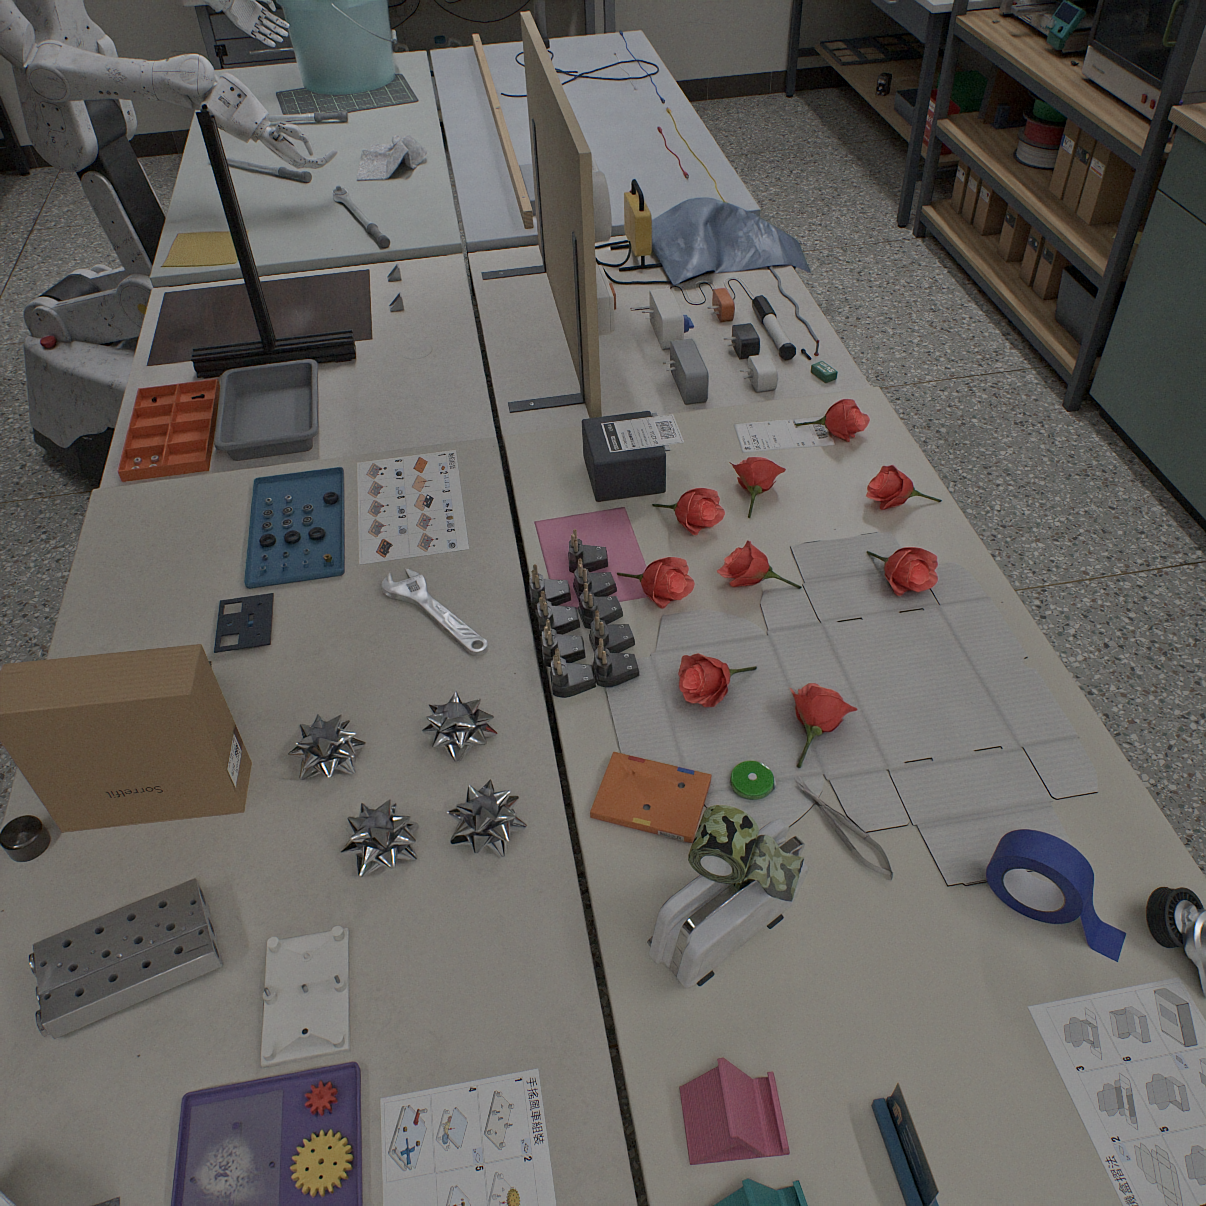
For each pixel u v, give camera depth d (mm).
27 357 2863
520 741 1308
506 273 2213
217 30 3920
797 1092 998
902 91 4184
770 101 4933
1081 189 3031
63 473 3052
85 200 4409
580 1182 949
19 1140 992
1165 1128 963
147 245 2625
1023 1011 1045
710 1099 967
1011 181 3244
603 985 1896
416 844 1207
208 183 2557
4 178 4605
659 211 2359
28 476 3047
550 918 1135
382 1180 956
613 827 1214
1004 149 3417
